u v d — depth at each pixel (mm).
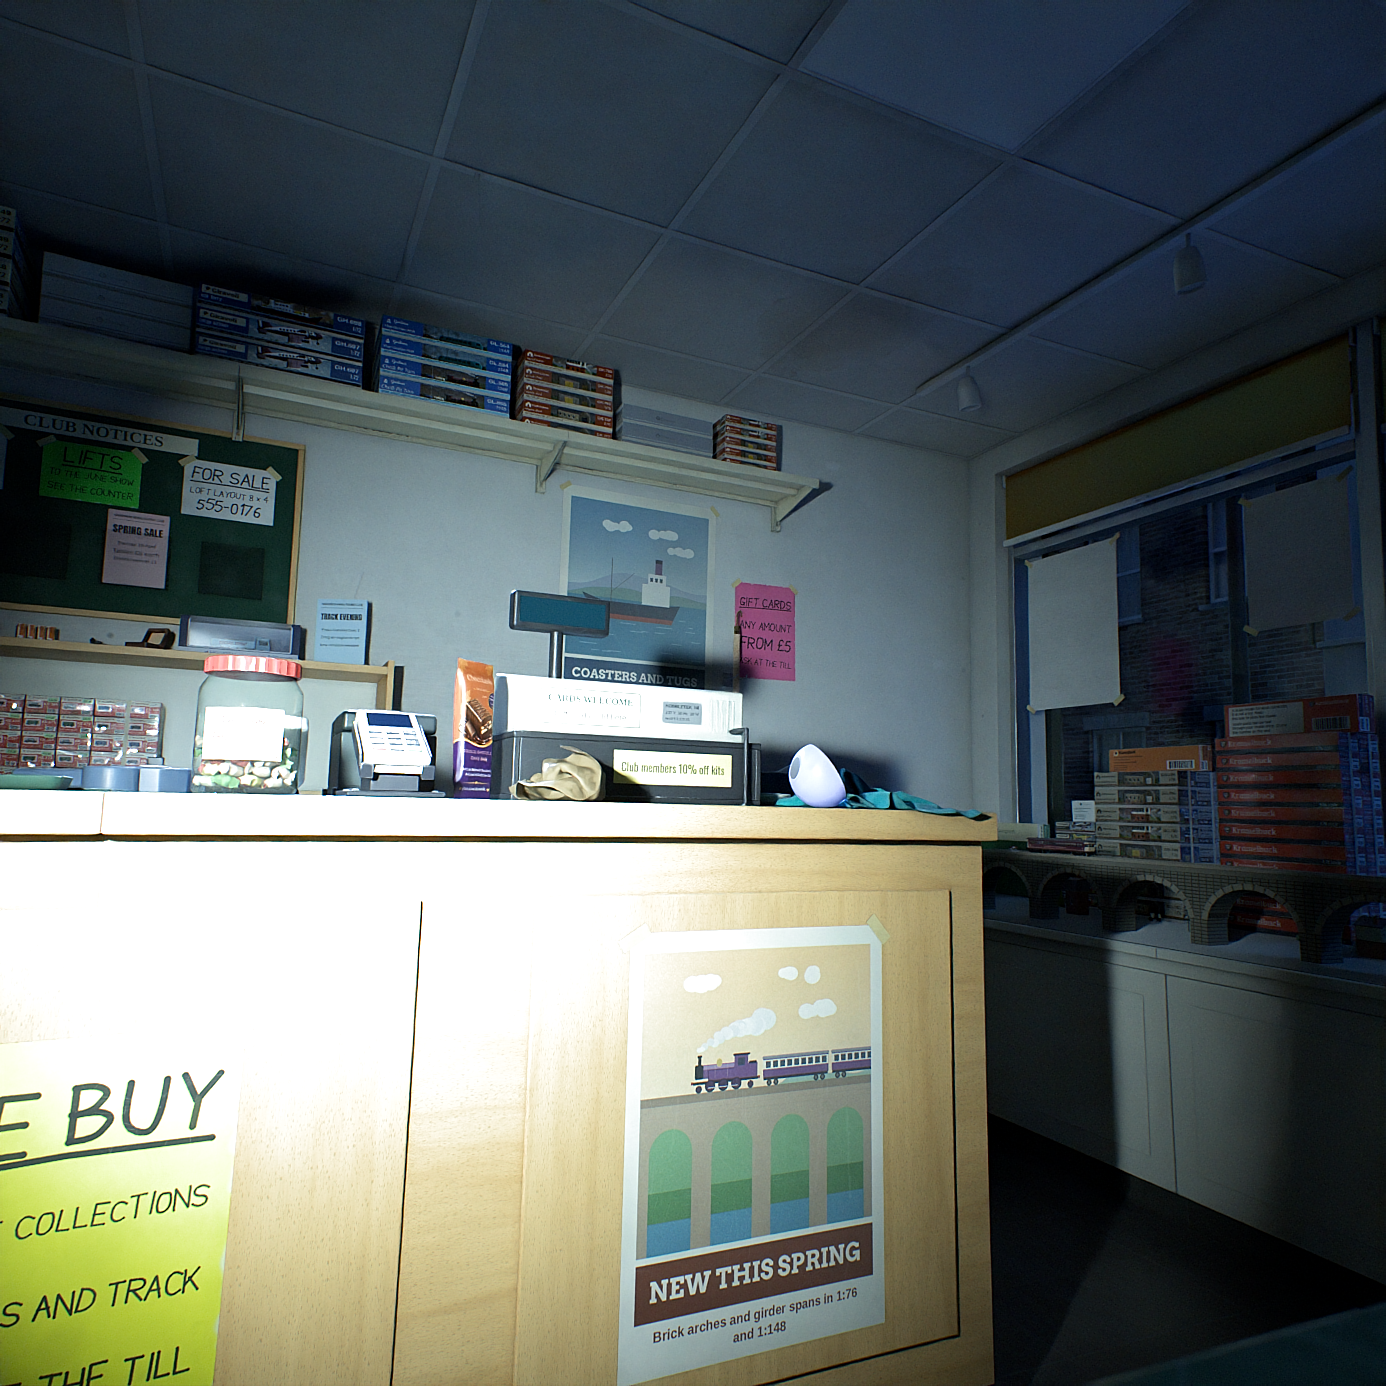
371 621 2979
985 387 3393
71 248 2697
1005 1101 2669
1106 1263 2017
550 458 3133
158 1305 999
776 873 1358
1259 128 2130
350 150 2252
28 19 1926
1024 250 2577
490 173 2314
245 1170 1042
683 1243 1240
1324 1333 123
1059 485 3661
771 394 3481
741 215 2448
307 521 2929
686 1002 1273
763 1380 1269
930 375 3308
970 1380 1412
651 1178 1230
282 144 2241
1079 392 3423
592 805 1213
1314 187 2324
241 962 1058
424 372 2816
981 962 1496
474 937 1173
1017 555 3869
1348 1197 1867
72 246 2687
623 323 2999
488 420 2875
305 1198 1063
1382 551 2616
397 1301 1100
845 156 2226
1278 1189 1985
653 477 3379
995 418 3655
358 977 1106
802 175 2293
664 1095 1247
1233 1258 2066
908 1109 1403
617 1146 1216
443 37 1920
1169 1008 2230
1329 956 2083
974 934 1495
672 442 3274
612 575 3334
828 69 1973
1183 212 2417
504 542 3183
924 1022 1430
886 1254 1364
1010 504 3890
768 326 2996
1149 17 1845
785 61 1955
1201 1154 2138
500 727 1502
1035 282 2729
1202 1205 2177
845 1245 1338
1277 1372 114
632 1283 1207
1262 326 2931
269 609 2847
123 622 2700
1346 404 2730
